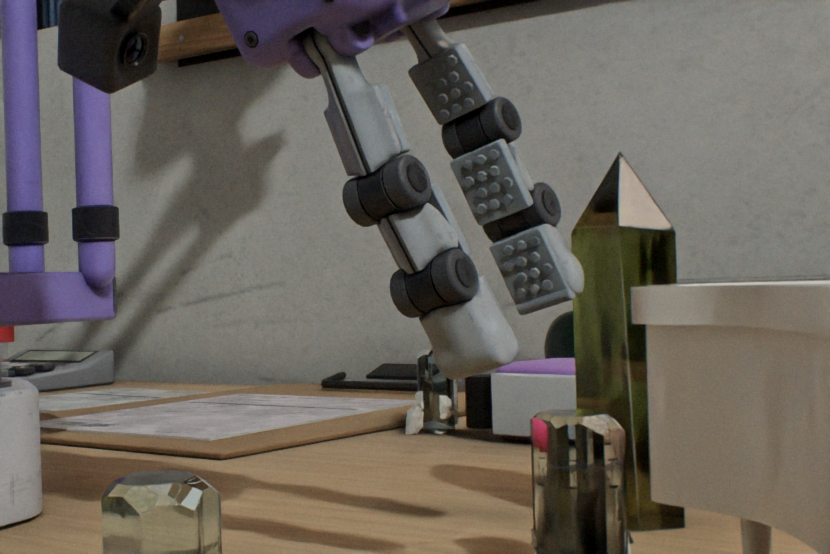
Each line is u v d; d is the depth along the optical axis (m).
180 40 1.063
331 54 0.308
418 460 0.565
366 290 0.970
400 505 0.453
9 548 0.399
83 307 0.605
